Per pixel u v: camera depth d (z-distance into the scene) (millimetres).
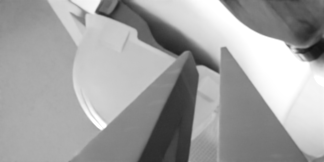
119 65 866
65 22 1452
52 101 2268
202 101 900
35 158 2221
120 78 864
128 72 862
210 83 887
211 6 693
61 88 2278
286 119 947
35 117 2258
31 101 2274
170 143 151
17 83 2294
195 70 165
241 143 121
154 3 828
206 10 717
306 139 981
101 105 886
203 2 698
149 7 862
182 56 159
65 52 2311
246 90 137
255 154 117
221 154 120
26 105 2271
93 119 923
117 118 141
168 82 150
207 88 887
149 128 135
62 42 2321
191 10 753
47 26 2341
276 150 116
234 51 794
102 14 991
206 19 748
